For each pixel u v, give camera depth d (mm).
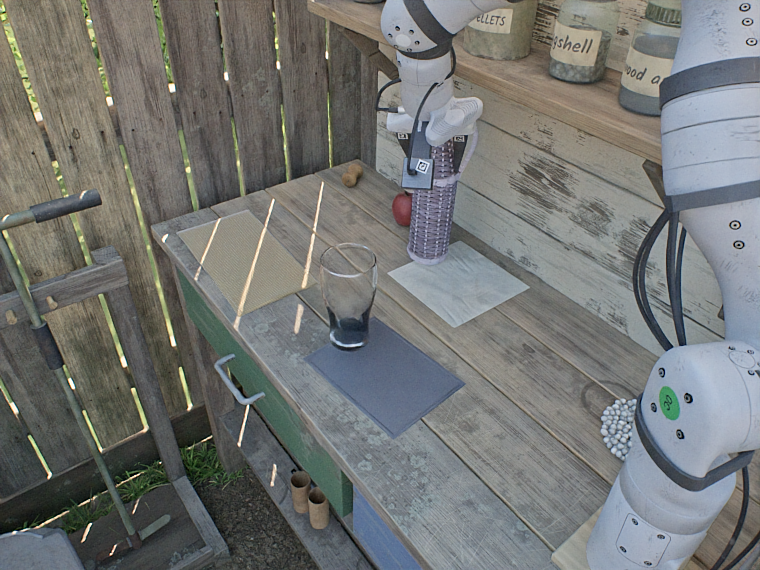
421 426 852
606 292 1013
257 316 1024
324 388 903
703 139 470
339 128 1518
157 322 1483
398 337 990
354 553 1282
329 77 1429
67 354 1374
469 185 1192
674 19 656
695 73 472
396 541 762
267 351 960
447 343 985
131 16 1097
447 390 904
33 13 1003
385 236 1221
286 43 1310
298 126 1439
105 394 1498
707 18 499
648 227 903
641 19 797
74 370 1407
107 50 1102
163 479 1656
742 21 479
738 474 803
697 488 509
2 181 1105
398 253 1176
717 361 483
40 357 1337
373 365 940
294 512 1352
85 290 1157
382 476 788
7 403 1347
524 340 994
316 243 1196
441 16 657
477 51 873
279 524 1609
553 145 989
